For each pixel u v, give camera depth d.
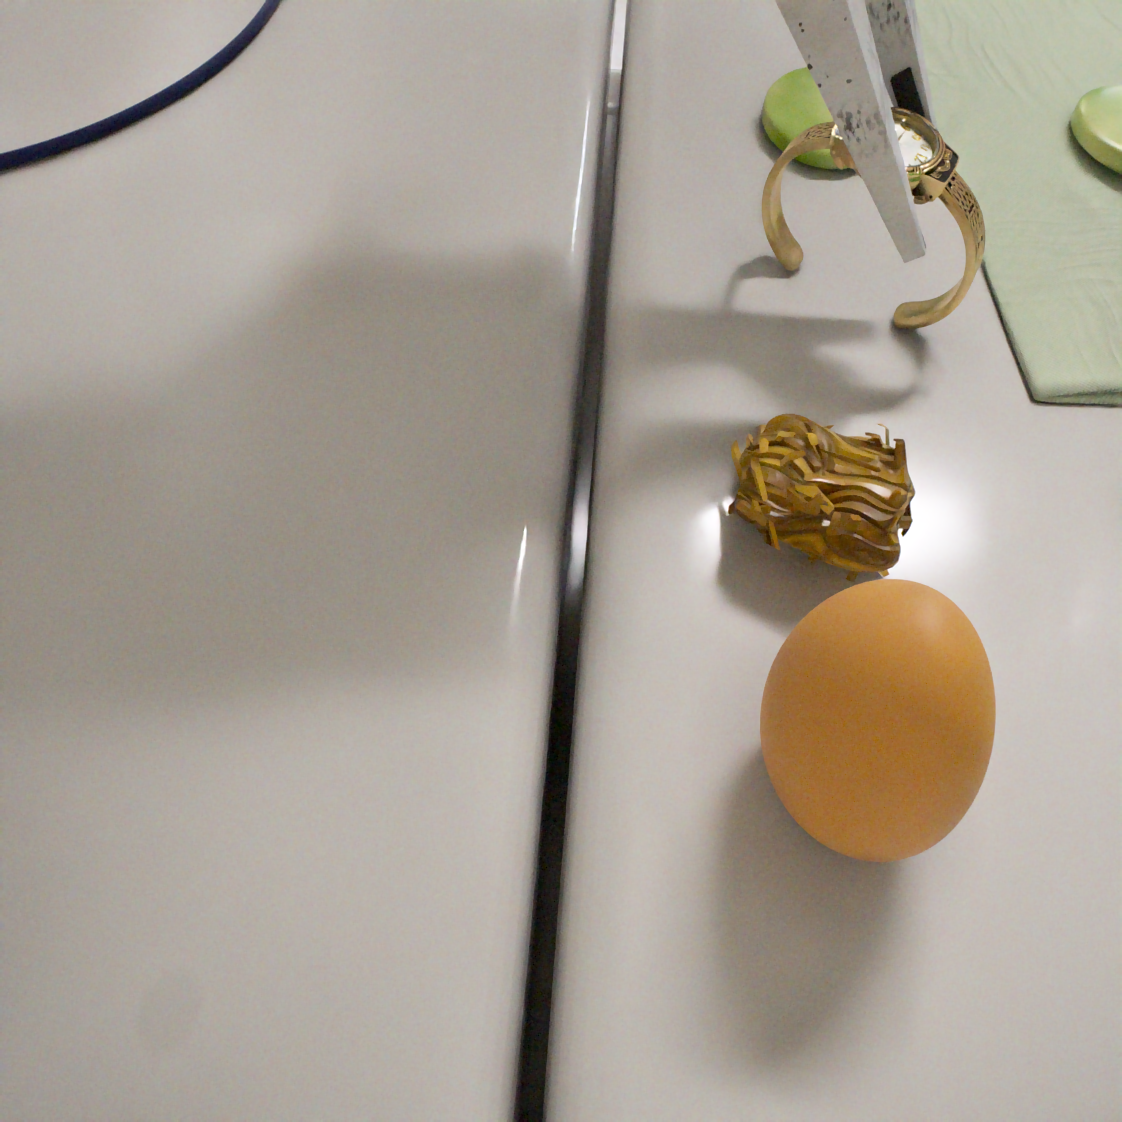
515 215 0.267
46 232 0.256
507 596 0.194
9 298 0.240
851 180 0.282
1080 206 0.273
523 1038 0.178
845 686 0.132
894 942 0.156
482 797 0.169
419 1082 0.142
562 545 0.217
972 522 0.208
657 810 0.168
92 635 0.185
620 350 0.241
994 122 0.298
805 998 0.150
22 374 0.225
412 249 0.257
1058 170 0.284
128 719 0.175
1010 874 0.163
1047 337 0.240
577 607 0.290
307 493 0.207
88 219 0.260
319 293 0.245
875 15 0.213
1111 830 0.168
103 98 0.295
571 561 0.300
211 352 0.232
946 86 0.311
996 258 0.260
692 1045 0.146
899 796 0.131
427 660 0.184
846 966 0.153
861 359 0.237
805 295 0.251
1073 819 0.169
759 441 0.194
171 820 0.164
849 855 0.147
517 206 0.270
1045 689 0.184
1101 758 0.176
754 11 0.342
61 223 0.259
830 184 0.281
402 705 0.178
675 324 0.242
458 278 0.250
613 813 0.169
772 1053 0.146
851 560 0.183
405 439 0.217
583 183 0.284
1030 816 0.169
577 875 0.166
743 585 0.196
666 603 0.193
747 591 0.195
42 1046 0.144
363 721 0.176
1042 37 0.330
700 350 0.237
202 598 0.191
